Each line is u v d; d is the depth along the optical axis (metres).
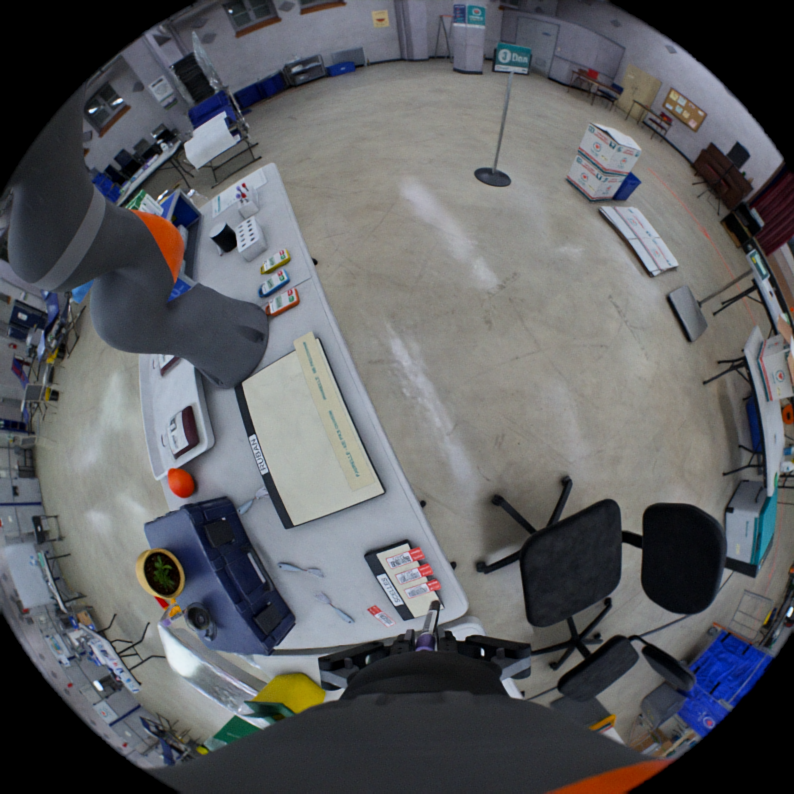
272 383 0.569
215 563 0.384
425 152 1.615
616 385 1.225
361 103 1.977
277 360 0.576
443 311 1.362
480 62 1.845
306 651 0.503
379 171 1.597
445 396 1.299
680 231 1.337
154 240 0.218
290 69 2.077
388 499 0.535
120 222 0.135
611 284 1.312
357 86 2.213
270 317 0.620
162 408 0.617
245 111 2.513
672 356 1.201
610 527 0.688
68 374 1.849
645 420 1.173
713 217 1.338
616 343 1.257
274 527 0.543
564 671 0.927
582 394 1.239
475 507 1.211
